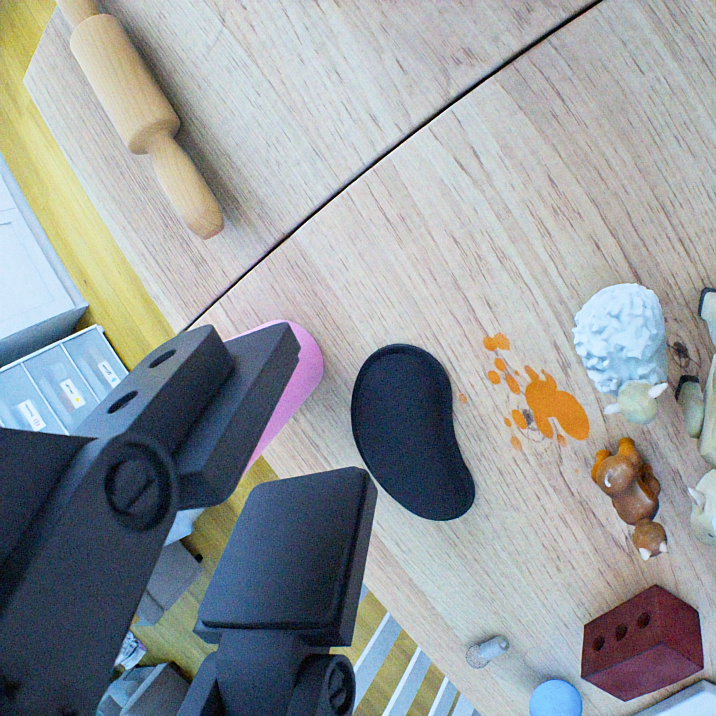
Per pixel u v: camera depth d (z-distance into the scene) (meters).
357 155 0.243
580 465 0.266
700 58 0.155
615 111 0.183
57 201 1.452
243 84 0.249
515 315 0.246
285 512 0.095
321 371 0.310
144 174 0.307
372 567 0.385
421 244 0.251
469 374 0.272
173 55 0.257
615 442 0.251
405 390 0.271
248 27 0.232
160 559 1.846
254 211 0.284
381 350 0.284
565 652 0.340
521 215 0.222
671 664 0.238
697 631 0.254
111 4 0.256
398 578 0.378
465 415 0.285
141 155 0.301
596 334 0.189
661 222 0.195
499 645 0.348
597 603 0.305
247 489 1.646
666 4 0.151
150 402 0.055
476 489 0.305
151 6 0.247
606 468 0.227
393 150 0.236
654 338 0.179
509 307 0.245
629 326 0.178
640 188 0.193
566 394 0.251
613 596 0.296
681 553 0.260
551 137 0.200
